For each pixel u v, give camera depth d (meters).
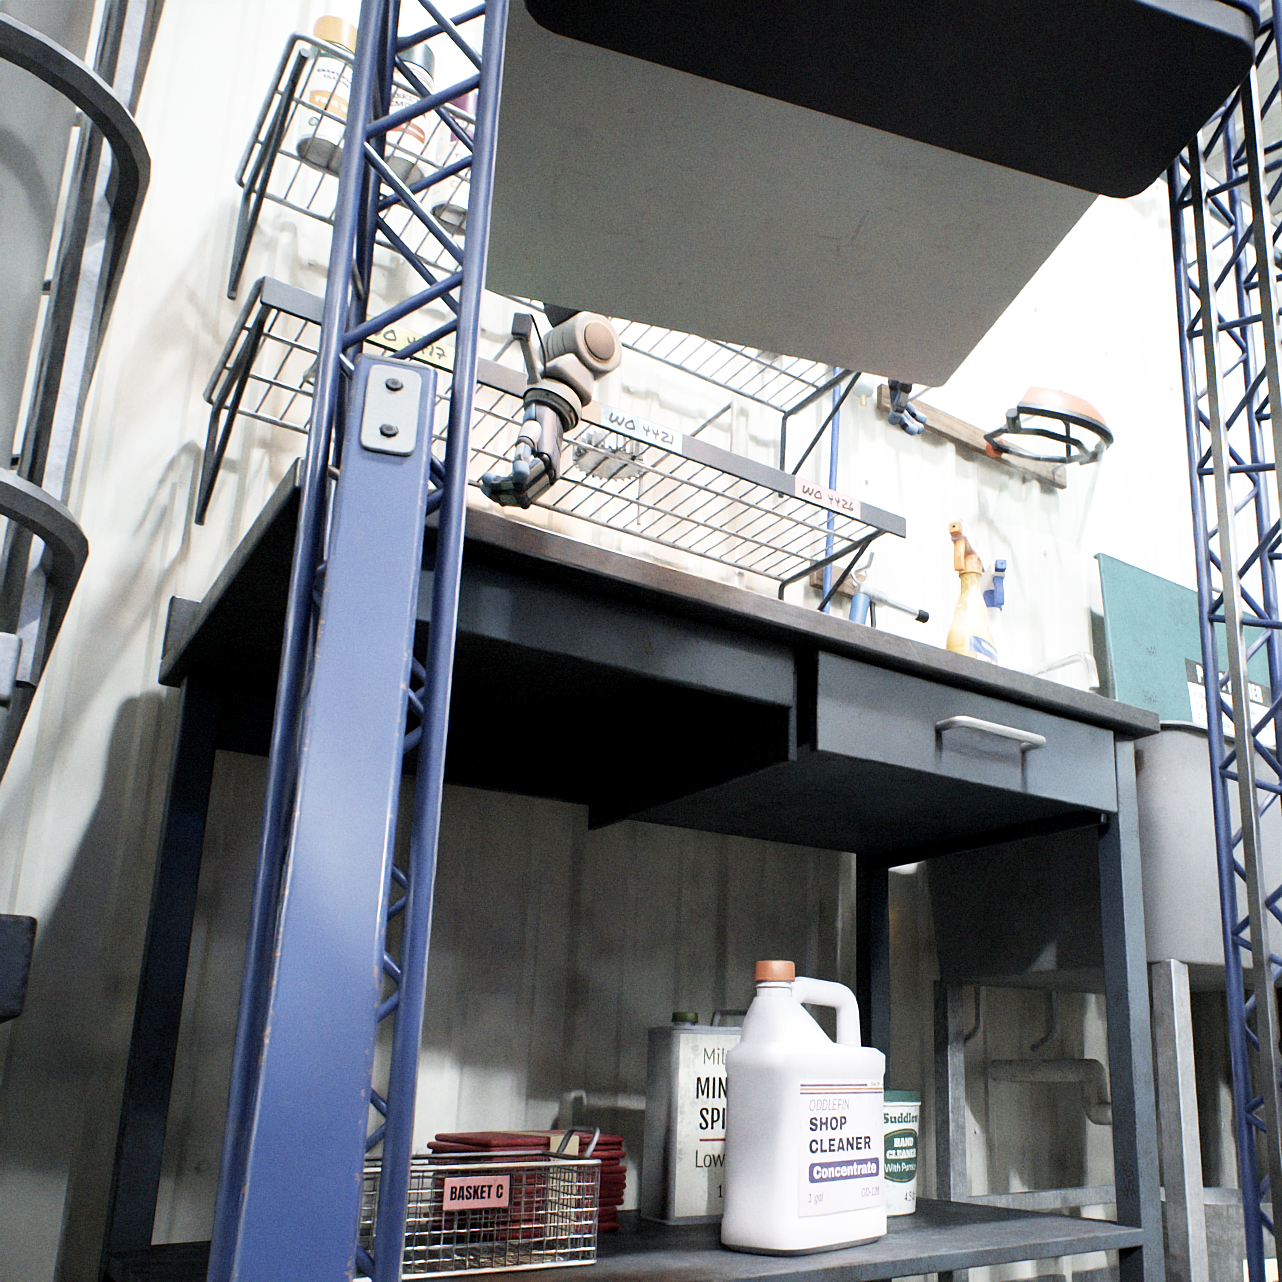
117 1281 1.134
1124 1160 1.460
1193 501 0.773
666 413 2.008
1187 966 1.612
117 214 0.620
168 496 1.494
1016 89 0.747
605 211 0.930
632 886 1.798
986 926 1.859
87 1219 1.305
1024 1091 2.235
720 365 2.102
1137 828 1.562
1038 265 0.991
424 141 1.581
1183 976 1.601
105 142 0.622
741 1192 1.229
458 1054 1.589
